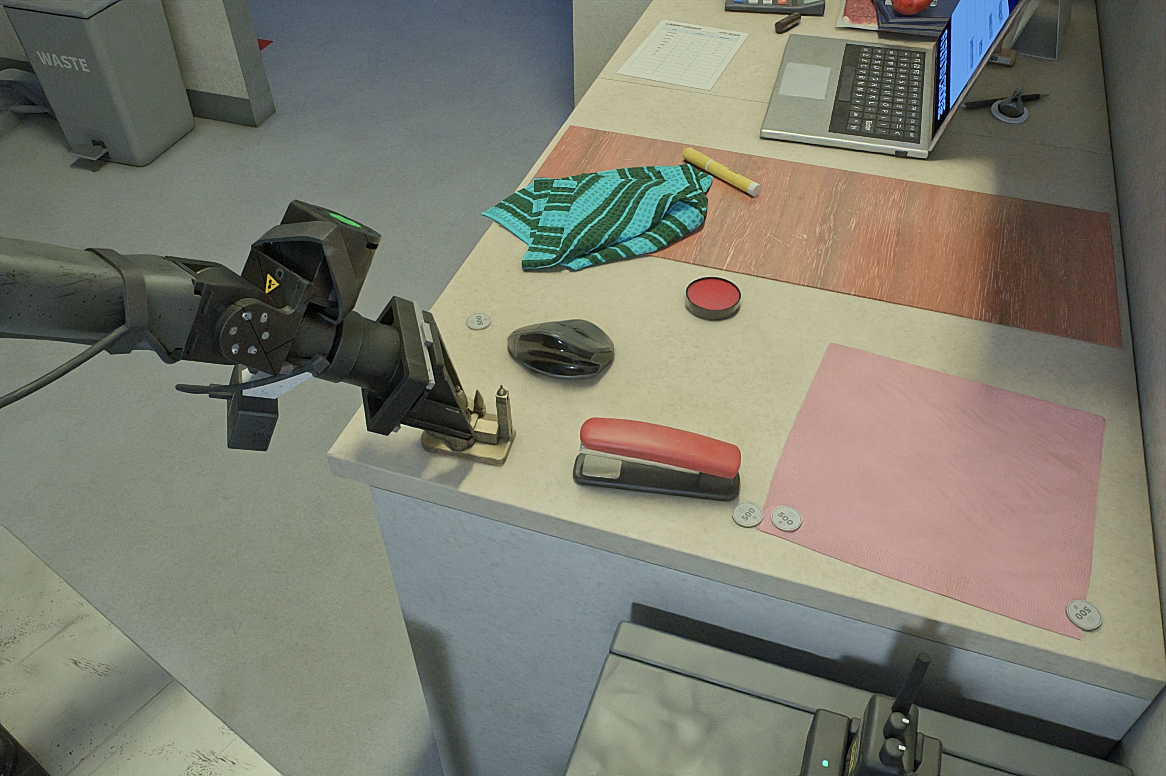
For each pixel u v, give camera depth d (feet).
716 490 2.731
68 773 2.315
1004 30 3.625
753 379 3.106
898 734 2.016
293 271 2.333
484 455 2.838
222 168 8.631
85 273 1.852
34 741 2.375
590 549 2.758
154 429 6.275
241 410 2.468
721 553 2.609
